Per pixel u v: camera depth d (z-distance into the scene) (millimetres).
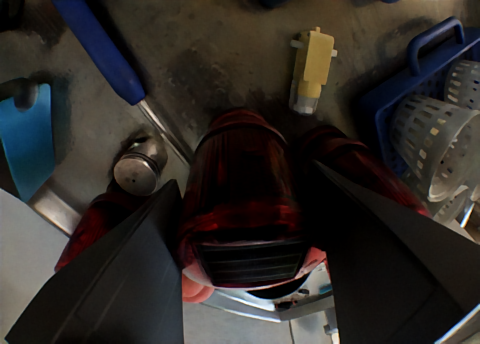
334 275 63
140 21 105
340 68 131
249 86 142
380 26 103
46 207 185
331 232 65
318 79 118
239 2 102
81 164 179
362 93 142
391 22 98
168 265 67
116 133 160
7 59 91
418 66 98
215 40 120
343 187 55
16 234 160
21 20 73
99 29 86
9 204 166
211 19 110
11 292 115
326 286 433
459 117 75
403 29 100
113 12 97
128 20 103
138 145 152
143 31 110
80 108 141
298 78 124
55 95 129
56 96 129
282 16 108
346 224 53
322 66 112
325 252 72
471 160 96
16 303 114
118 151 172
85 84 128
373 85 137
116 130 159
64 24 92
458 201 140
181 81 138
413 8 84
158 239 64
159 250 63
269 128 117
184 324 333
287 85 142
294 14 107
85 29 80
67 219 207
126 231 51
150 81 135
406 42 107
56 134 153
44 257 186
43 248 192
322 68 113
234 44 122
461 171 107
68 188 199
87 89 131
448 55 84
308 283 399
